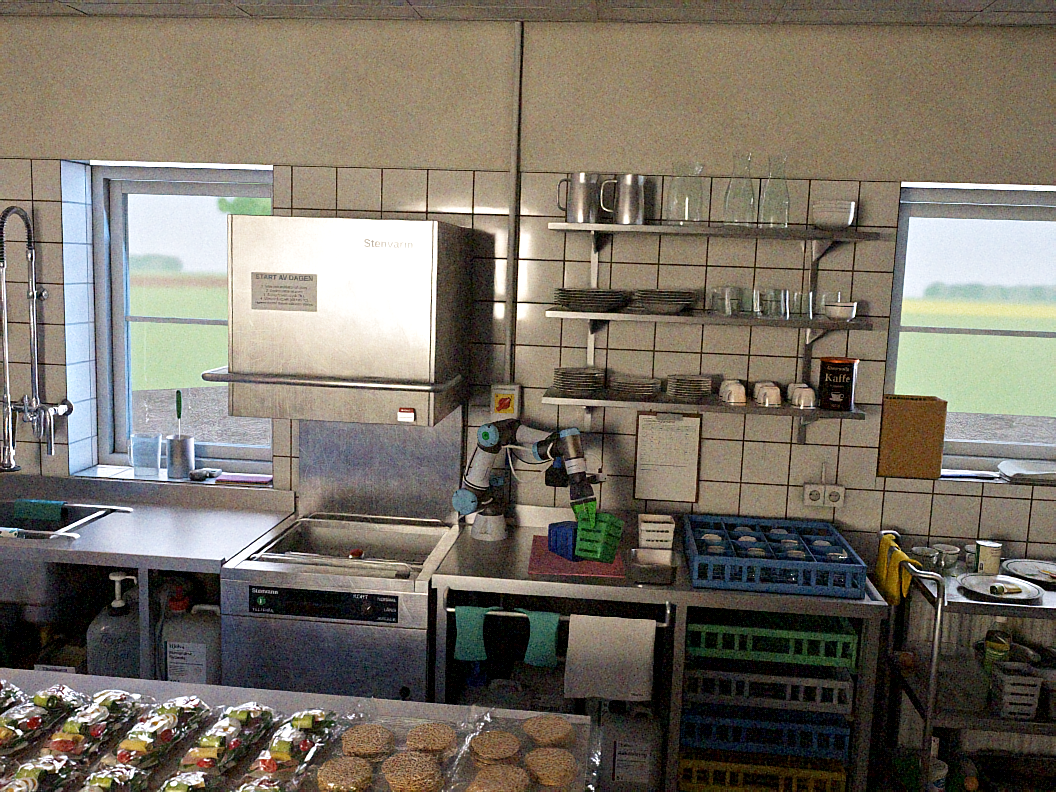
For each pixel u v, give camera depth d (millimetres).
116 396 3945
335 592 2958
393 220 2845
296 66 3457
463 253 3273
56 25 3529
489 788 1587
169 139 3539
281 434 3636
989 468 3581
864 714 2870
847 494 3444
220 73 3488
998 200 3458
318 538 3617
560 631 3622
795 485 3460
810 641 3095
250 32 3458
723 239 3376
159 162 3569
